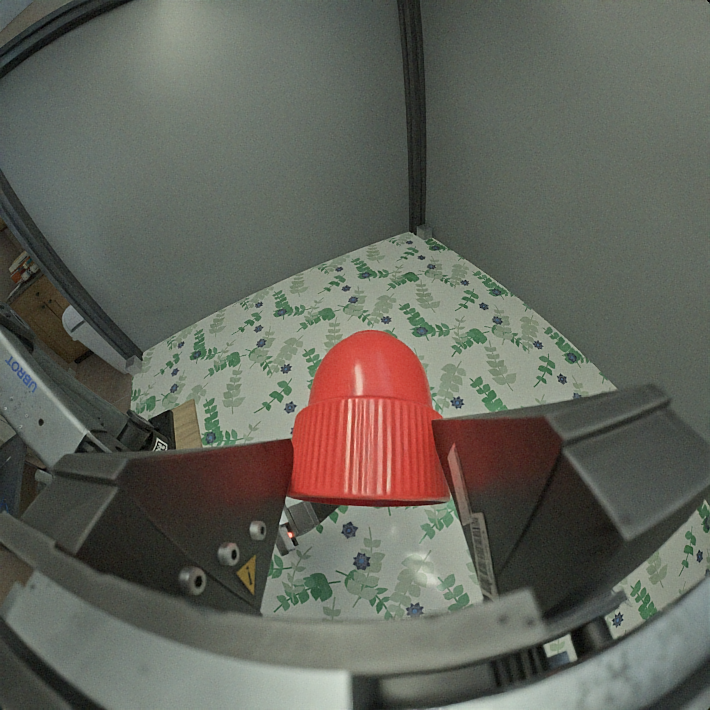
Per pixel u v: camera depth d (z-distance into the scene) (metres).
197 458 0.055
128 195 0.411
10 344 0.136
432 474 0.105
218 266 0.646
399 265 0.750
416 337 0.584
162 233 0.511
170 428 0.495
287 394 0.538
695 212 0.171
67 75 0.171
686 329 0.249
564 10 0.138
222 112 0.395
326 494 0.097
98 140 0.298
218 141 0.437
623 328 0.375
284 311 0.691
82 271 0.446
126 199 0.414
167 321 0.668
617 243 0.322
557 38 0.185
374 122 0.550
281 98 0.426
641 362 0.356
